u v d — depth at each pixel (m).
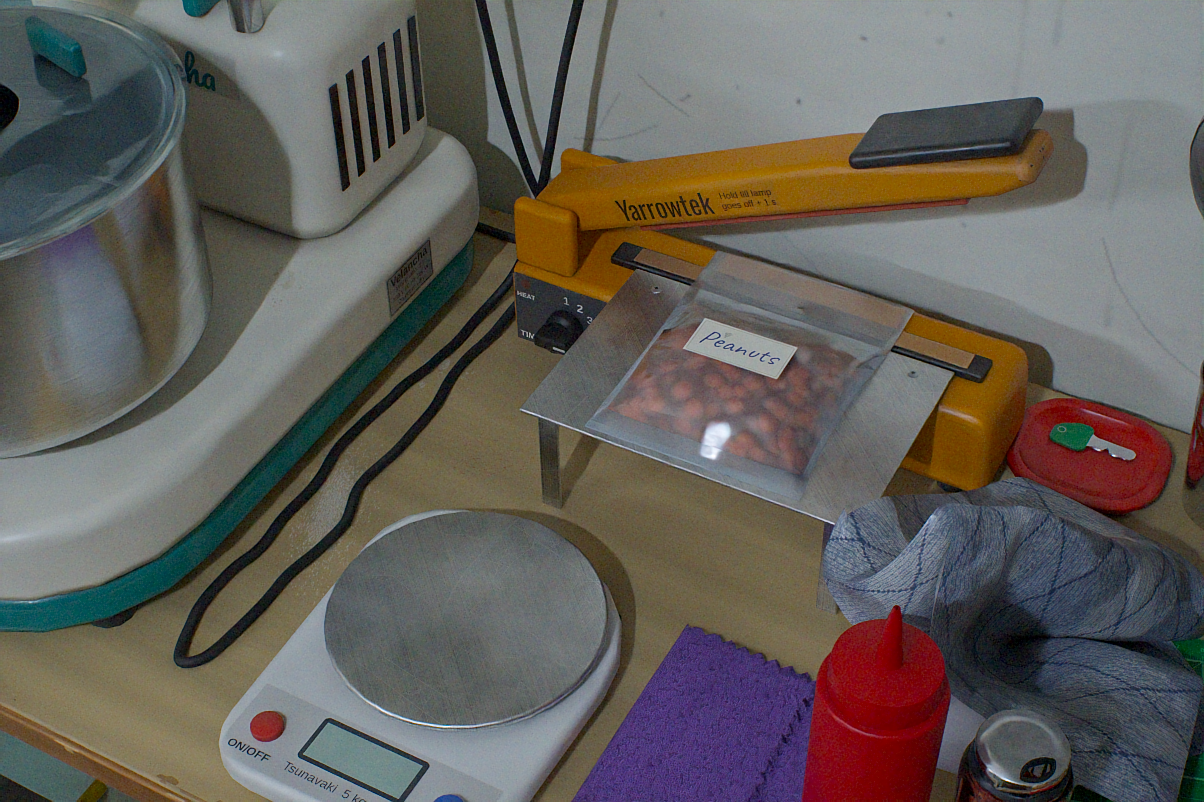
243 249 1.082
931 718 0.738
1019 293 1.103
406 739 0.908
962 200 0.956
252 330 1.027
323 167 1.043
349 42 1.018
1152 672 0.898
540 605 0.957
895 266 1.137
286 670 0.941
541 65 1.178
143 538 0.951
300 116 1.016
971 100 1.036
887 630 0.725
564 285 1.099
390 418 1.110
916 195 0.950
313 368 1.036
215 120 1.041
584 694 0.927
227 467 0.988
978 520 0.861
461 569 0.976
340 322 1.047
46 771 1.040
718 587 1.006
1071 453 1.071
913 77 1.045
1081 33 0.975
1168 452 1.059
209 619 0.996
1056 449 1.074
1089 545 0.902
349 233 1.091
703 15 1.091
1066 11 0.972
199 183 1.084
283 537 1.039
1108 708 0.873
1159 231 1.027
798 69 1.081
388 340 1.112
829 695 0.747
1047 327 1.108
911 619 0.914
